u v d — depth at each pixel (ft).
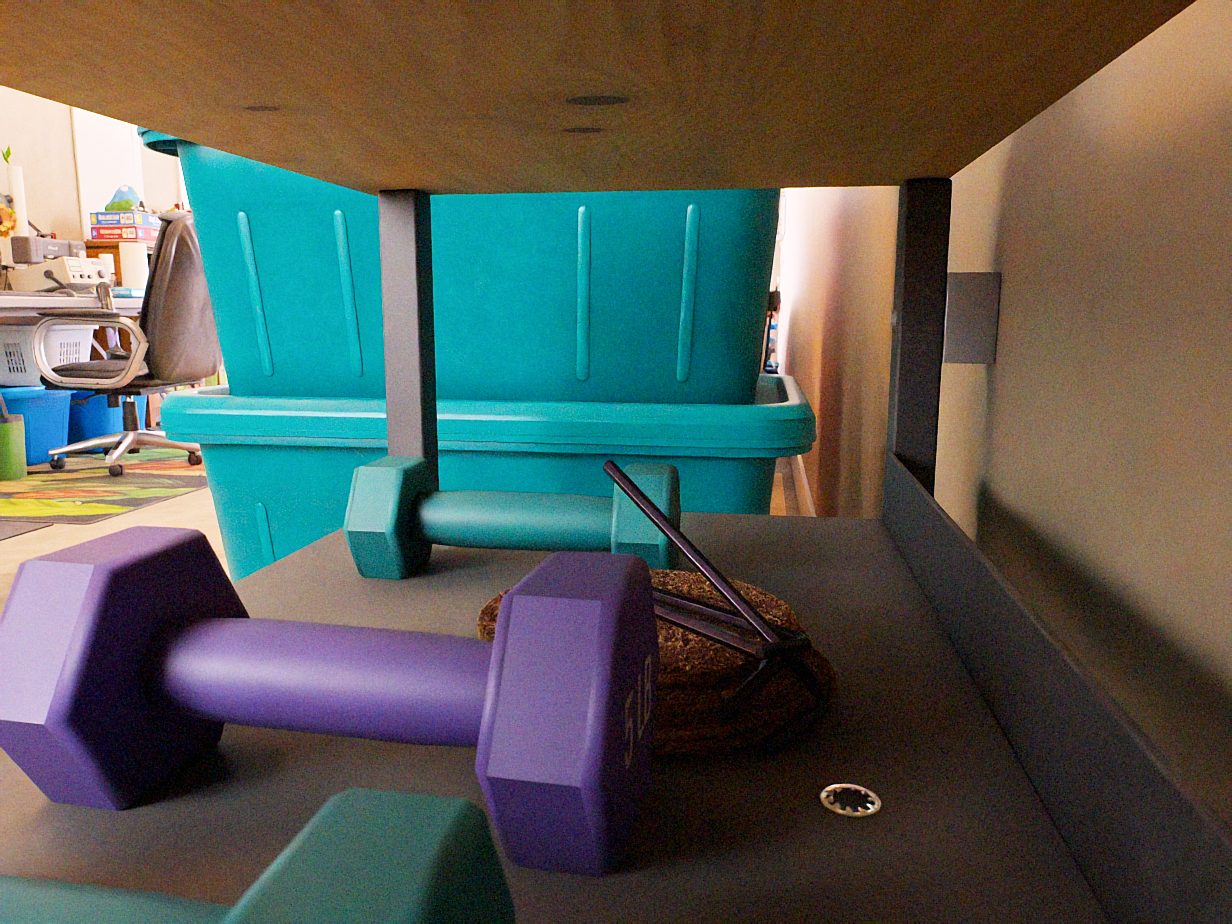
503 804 0.692
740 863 0.759
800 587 1.518
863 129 1.398
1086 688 0.755
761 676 0.953
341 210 2.855
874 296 4.135
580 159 1.680
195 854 0.770
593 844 0.706
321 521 3.043
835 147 1.552
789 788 0.879
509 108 1.258
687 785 0.884
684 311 2.763
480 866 0.469
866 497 4.230
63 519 9.735
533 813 0.692
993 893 0.721
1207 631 1.002
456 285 2.860
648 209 2.709
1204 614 1.010
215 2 0.827
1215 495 0.993
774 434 2.683
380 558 1.531
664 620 1.117
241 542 3.113
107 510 10.176
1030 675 0.909
